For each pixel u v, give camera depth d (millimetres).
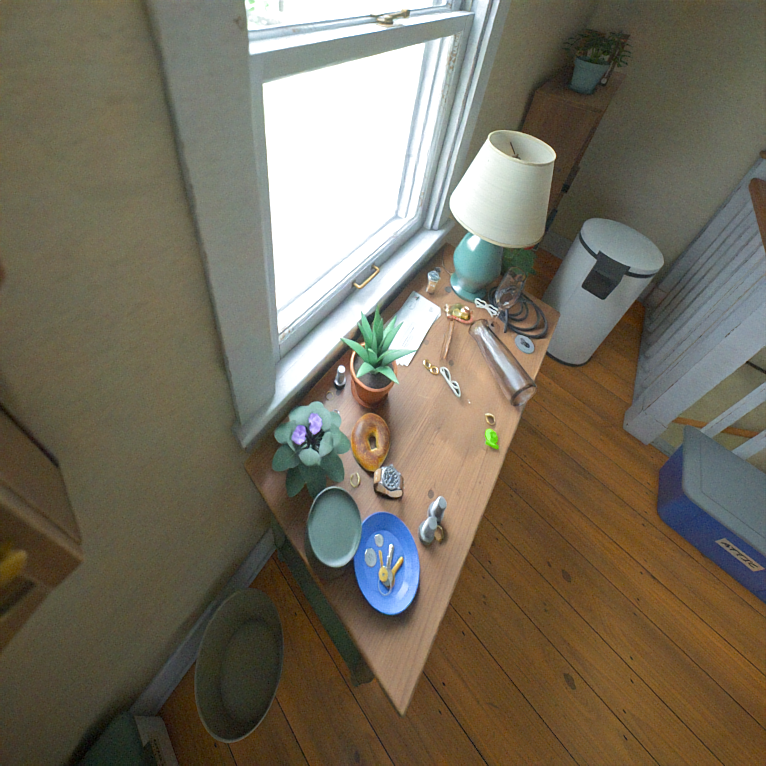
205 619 1018
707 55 1733
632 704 1048
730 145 1787
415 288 1160
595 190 2291
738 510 1223
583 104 1425
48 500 337
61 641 561
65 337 362
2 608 310
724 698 1071
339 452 705
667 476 1455
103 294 375
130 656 770
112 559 577
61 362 370
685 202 1992
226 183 422
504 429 838
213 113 370
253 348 618
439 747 966
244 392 655
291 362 817
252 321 582
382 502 710
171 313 460
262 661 1053
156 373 483
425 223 1238
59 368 371
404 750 958
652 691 1072
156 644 852
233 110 388
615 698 1054
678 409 1471
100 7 275
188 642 984
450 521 695
